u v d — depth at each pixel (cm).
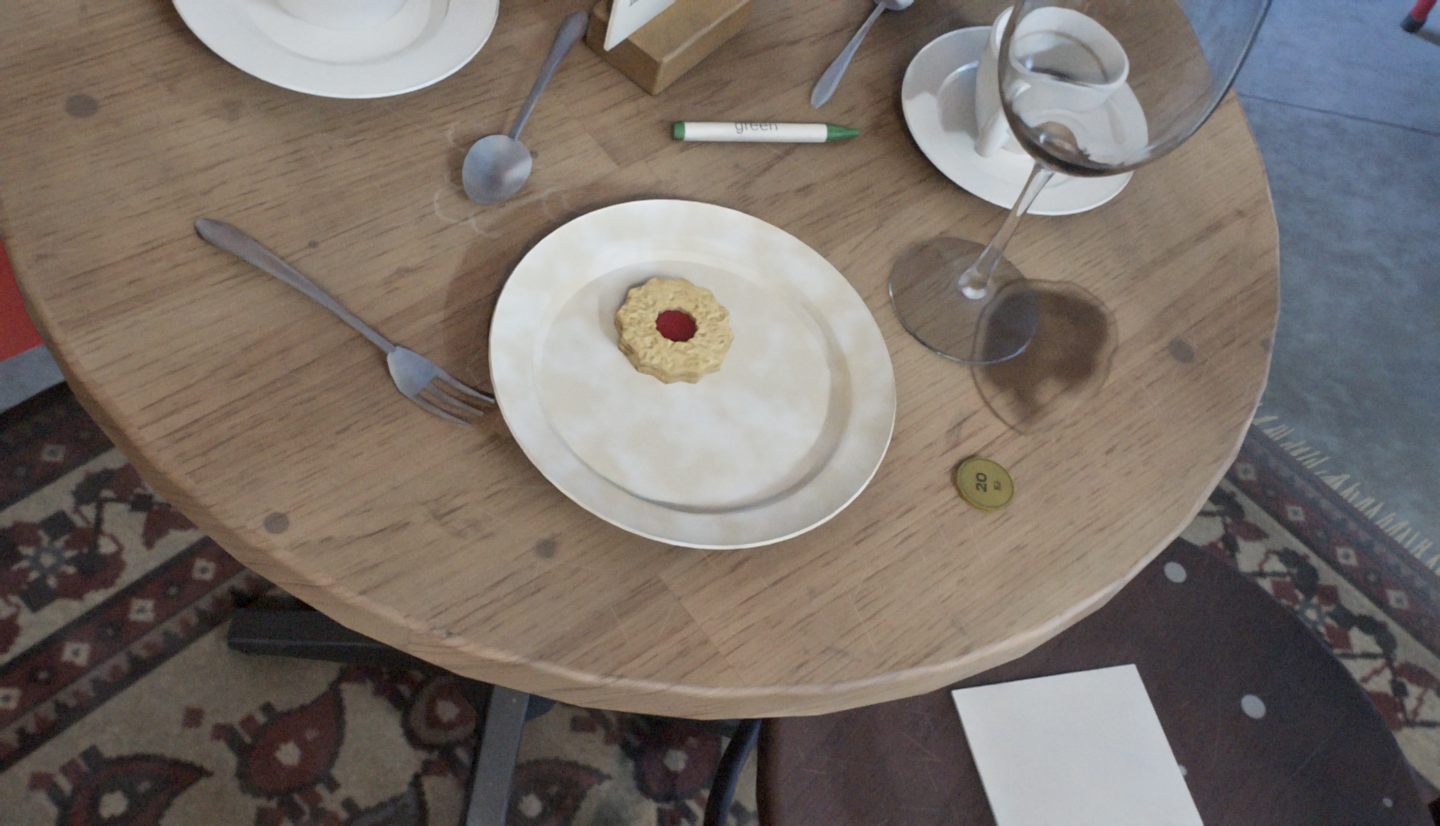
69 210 62.9
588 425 61.7
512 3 74.1
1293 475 164.4
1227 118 79.8
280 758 127.5
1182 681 94.5
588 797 130.7
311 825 125.2
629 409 62.5
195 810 124.1
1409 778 94.1
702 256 67.2
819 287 66.5
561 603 58.0
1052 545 63.9
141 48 68.0
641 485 60.7
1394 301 181.4
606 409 62.2
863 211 71.6
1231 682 95.2
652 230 66.4
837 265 69.6
